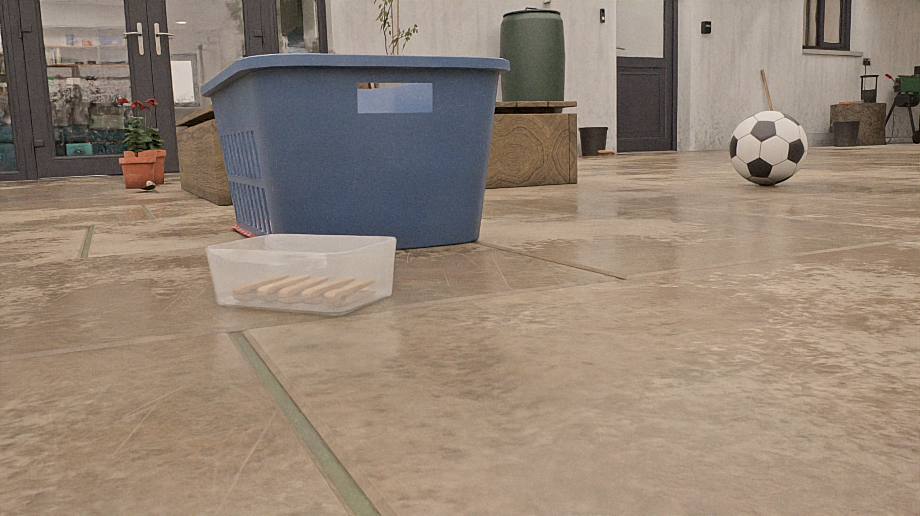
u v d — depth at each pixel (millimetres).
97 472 350
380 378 481
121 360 542
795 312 620
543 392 444
